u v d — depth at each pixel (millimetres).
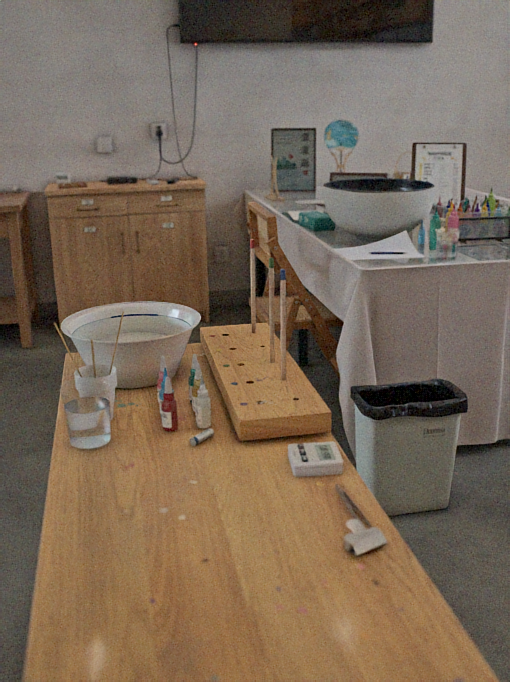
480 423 2803
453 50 4656
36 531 2400
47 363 3913
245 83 4480
